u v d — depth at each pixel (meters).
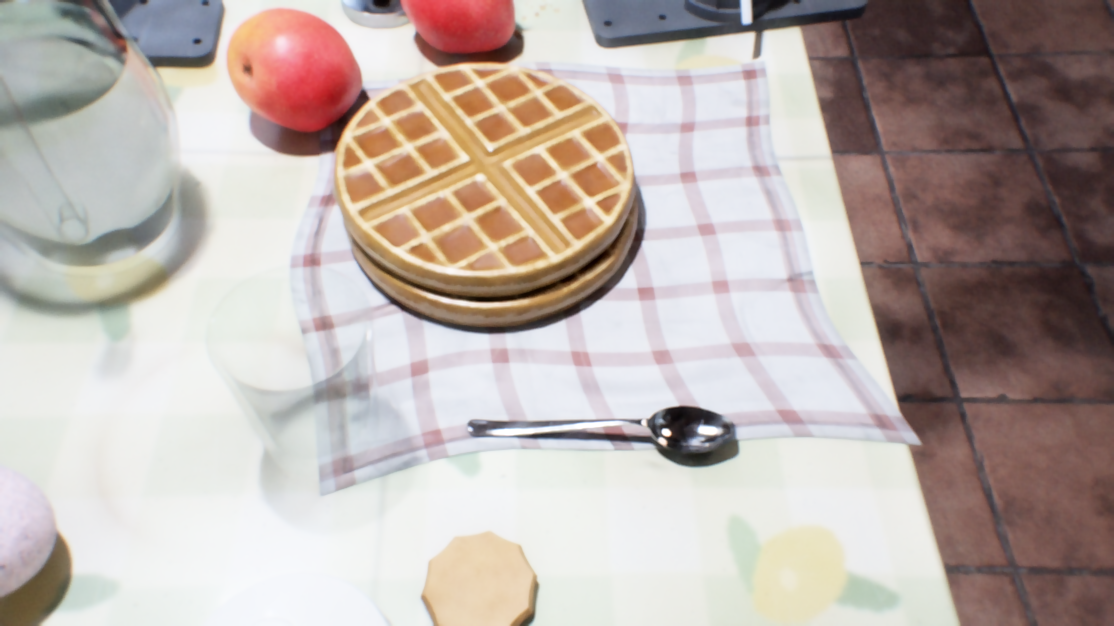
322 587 0.399
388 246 0.546
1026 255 1.634
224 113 0.661
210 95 0.671
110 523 0.491
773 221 0.619
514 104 0.618
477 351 0.555
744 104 0.681
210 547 0.485
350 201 0.565
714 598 0.476
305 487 0.504
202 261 0.588
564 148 0.599
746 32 0.726
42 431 0.520
